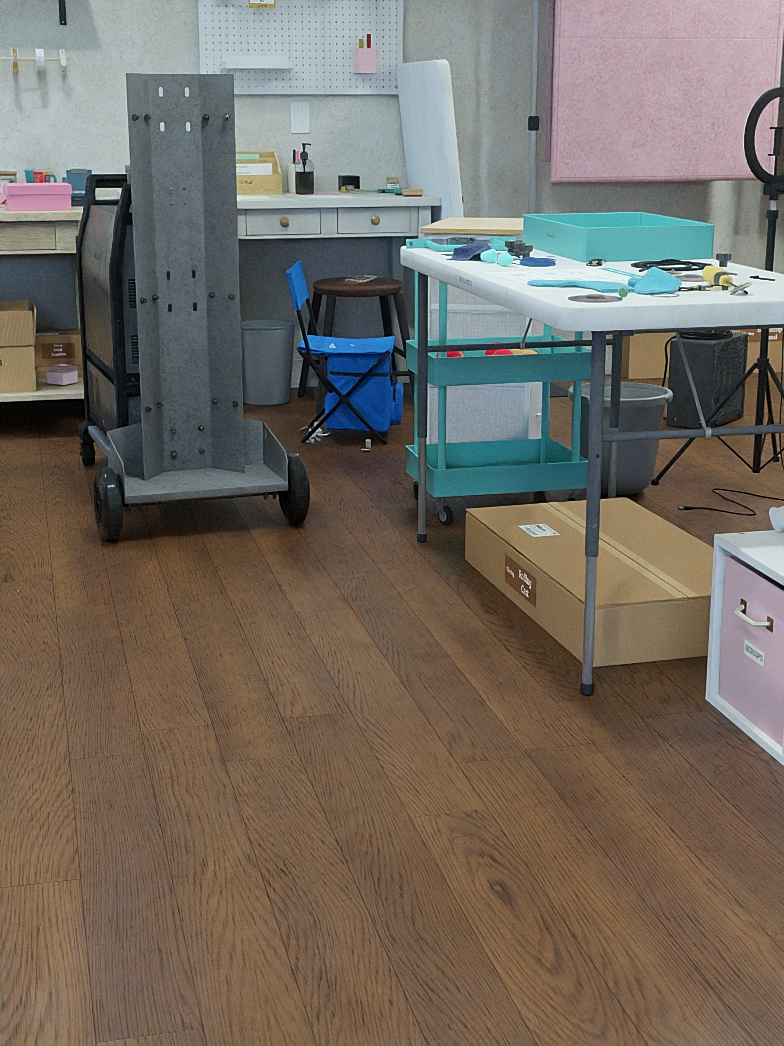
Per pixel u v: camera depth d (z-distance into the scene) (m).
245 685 2.974
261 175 5.702
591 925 2.109
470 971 1.998
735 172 5.933
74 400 5.818
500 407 4.560
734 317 2.737
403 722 2.796
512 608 3.425
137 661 3.103
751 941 2.070
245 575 3.666
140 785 2.541
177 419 4.124
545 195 6.129
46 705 2.878
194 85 3.926
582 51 5.677
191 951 2.046
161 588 3.569
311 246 5.965
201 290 4.060
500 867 2.268
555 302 2.725
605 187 6.178
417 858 2.295
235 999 1.937
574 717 2.818
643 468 4.332
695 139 5.860
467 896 2.185
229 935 2.085
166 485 4.000
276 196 5.592
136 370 4.198
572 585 3.158
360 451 4.966
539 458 4.435
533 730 2.760
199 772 2.589
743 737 2.731
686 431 2.836
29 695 2.927
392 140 5.934
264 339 5.638
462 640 3.221
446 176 5.393
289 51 5.740
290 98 5.806
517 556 3.416
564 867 2.268
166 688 2.960
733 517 4.172
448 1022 1.888
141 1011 1.913
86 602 3.470
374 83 5.842
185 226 4.005
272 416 5.521
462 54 5.914
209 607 3.434
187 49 5.677
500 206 6.098
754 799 2.489
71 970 2.003
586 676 2.914
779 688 2.639
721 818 2.423
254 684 2.980
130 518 4.169
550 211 6.151
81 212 4.965
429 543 3.930
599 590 3.125
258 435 4.215
